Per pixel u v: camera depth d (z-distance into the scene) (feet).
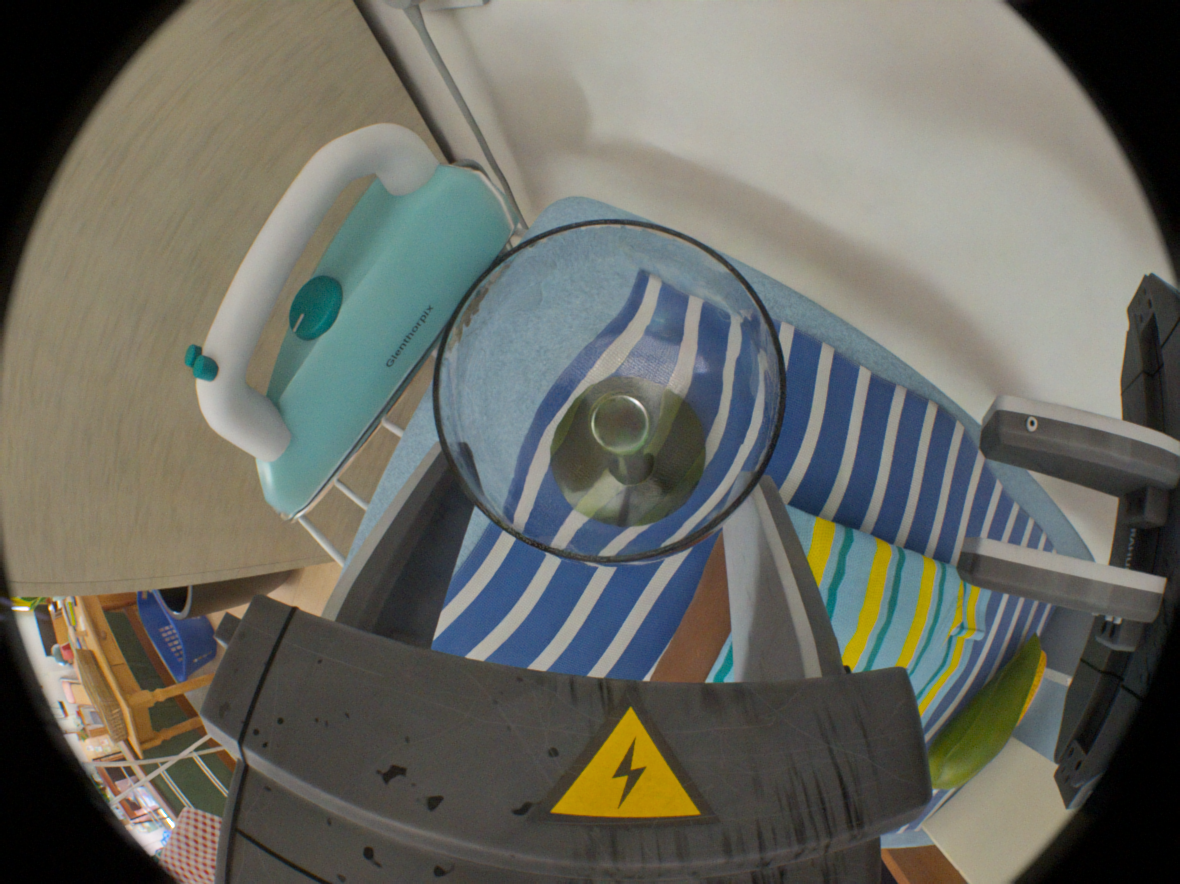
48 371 0.253
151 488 0.733
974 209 0.489
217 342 0.481
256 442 0.636
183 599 2.518
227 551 1.152
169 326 0.645
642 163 1.005
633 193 1.166
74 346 0.333
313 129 0.738
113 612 2.875
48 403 0.273
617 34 0.579
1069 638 0.482
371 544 0.228
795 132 0.641
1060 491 0.913
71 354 0.329
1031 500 0.683
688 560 0.765
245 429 0.594
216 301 0.772
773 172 0.794
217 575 1.123
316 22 0.453
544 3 0.529
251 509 1.234
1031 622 0.634
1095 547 0.856
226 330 0.485
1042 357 0.620
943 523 0.714
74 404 0.377
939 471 0.728
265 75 0.467
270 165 0.692
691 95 0.685
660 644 0.751
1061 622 0.555
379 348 0.773
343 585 0.198
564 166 1.176
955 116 0.342
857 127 0.530
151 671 2.873
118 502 0.599
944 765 0.506
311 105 0.671
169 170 0.402
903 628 0.610
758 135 0.707
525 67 0.768
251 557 1.303
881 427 0.754
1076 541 0.633
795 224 0.922
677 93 0.696
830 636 0.191
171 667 3.097
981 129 0.318
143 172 0.326
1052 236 0.355
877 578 0.638
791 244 1.007
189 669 3.184
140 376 0.600
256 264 0.485
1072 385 0.570
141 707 1.685
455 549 0.320
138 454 0.658
